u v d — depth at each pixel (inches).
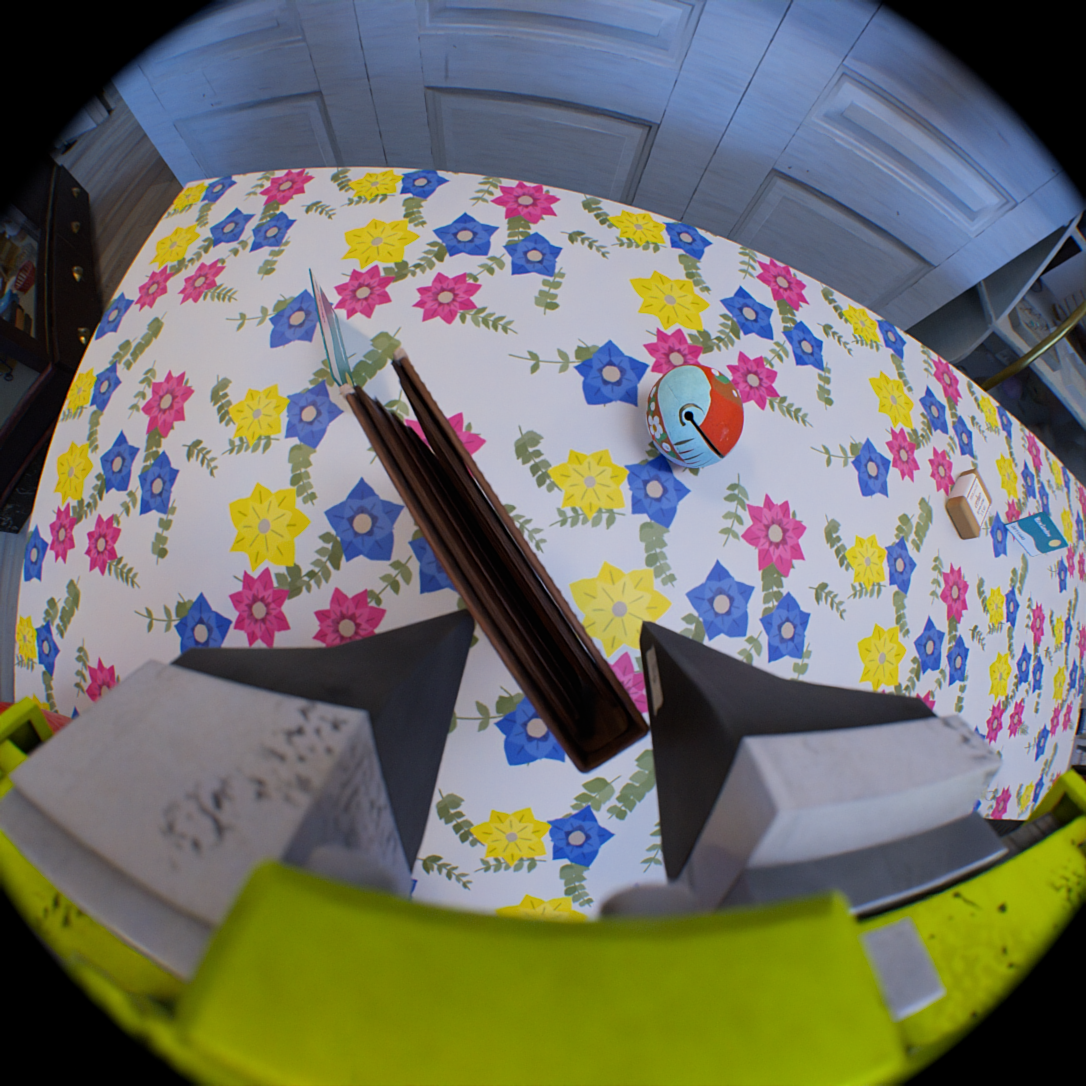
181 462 9.02
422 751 2.52
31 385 23.52
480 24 10.71
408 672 2.28
